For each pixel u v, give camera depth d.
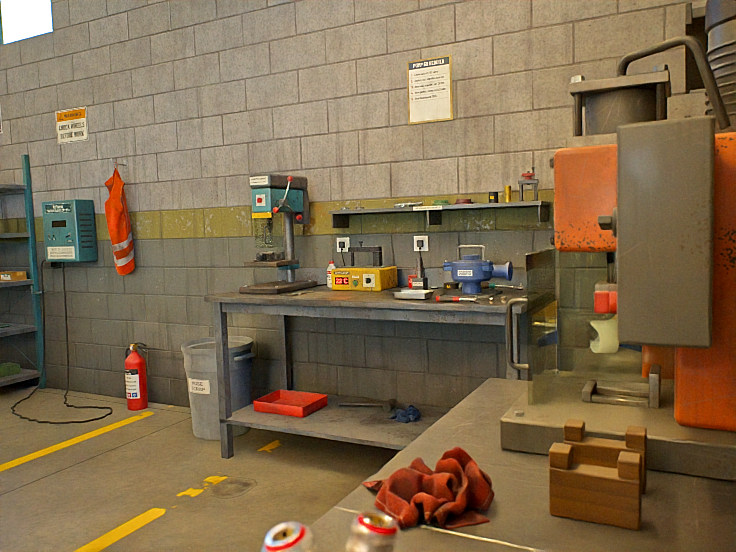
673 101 2.815
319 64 3.644
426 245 3.417
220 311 3.300
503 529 0.705
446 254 3.382
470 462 0.773
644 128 0.702
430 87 3.332
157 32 4.200
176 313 4.345
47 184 4.857
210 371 3.604
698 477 0.827
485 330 3.318
